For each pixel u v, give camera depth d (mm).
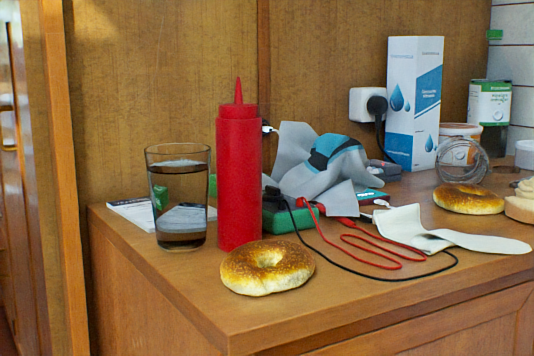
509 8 1256
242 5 986
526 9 1221
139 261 691
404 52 1099
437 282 614
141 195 956
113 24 882
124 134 922
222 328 502
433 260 658
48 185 877
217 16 966
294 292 575
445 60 1252
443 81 1261
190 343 571
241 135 652
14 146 1458
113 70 895
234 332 495
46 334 965
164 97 945
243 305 547
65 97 823
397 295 586
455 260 650
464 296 673
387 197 912
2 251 2221
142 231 772
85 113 886
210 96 986
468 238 720
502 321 727
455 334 684
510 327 738
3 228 2085
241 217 673
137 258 696
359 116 1118
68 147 837
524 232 755
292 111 1076
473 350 707
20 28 824
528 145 1189
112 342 862
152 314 670
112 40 886
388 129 1158
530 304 744
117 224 803
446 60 1254
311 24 1063
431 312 652
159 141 954
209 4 955
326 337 575
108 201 926
